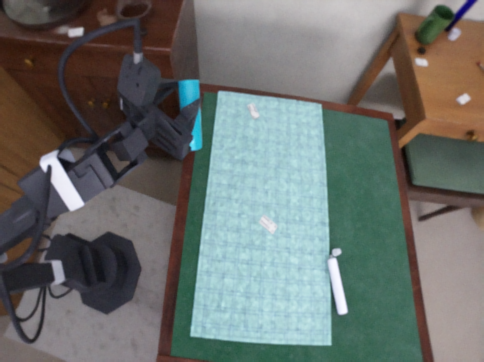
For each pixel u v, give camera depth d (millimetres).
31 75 903
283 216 694
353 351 589
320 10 1055
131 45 749
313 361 578
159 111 386
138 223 776
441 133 908
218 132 770
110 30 250
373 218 711
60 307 678
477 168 1033
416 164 1023
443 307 1296
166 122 361
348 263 663
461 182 1003
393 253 679
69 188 306
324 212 705
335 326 608
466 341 1246
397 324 615
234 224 679
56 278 505
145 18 794
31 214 309
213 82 1535
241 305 612
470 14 993
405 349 595
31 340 387
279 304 617
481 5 964
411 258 676
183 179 718
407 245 688
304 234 680
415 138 1065
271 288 629
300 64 1339
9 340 1130
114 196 800
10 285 430
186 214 685
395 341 601
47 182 282
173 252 649
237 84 1531
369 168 766
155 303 702
